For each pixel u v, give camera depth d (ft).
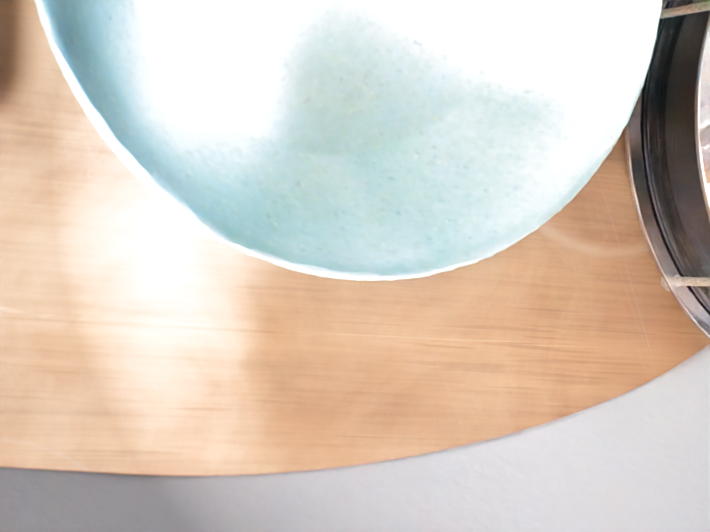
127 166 0.975
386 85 1.048
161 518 0.255
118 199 0.972
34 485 0.260
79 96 0.888
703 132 1.084
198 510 0.257
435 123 1.065
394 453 1.058
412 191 1.035
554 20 1.096
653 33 1.086
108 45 0.935
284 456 1.020
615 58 1.086
